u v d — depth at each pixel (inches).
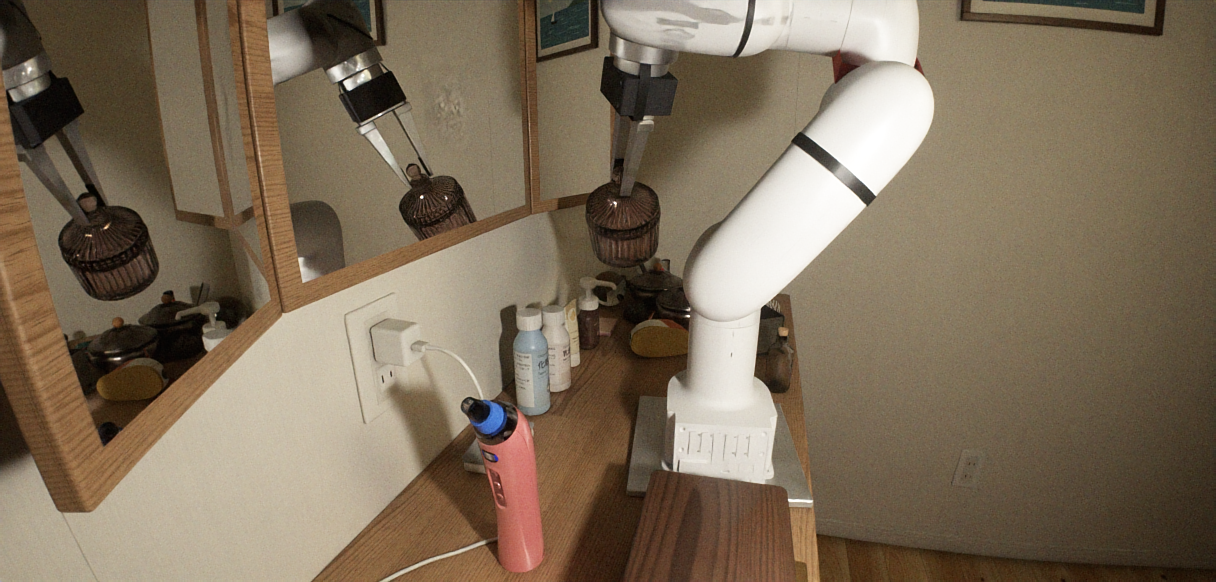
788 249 15.70
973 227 42.69
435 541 18.60
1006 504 48.21
